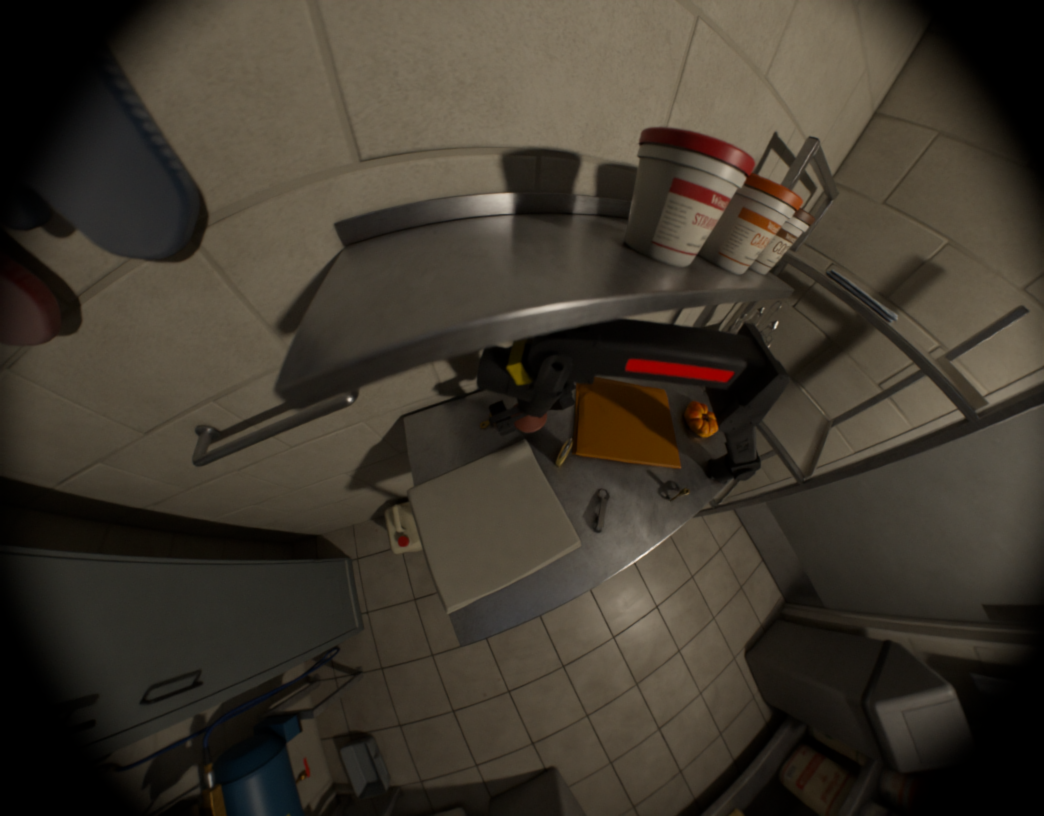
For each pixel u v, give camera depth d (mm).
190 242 97
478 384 272
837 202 310
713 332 188
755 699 534
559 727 574
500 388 271
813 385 588
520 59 109
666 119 181
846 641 371
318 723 441
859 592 438
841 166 250
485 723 575
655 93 151
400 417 515
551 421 512
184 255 99
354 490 711
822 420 515
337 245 194
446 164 178
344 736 438
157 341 122
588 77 132
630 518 398
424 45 80
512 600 314
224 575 324
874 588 383
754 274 237
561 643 807
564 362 206
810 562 682
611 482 439
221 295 150
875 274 299
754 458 314
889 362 327
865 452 432
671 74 130
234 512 460
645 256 185
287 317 220
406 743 478
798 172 201
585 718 596
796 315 581
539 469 446
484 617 295
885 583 347
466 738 527
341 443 482
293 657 382
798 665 442
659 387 590
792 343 629
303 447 423
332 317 109
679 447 488
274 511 573
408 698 602
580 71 126
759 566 952
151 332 112
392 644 737
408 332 99
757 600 841
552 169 220
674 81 138
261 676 266
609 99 155
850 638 368
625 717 587
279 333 228
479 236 186
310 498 618
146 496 221
